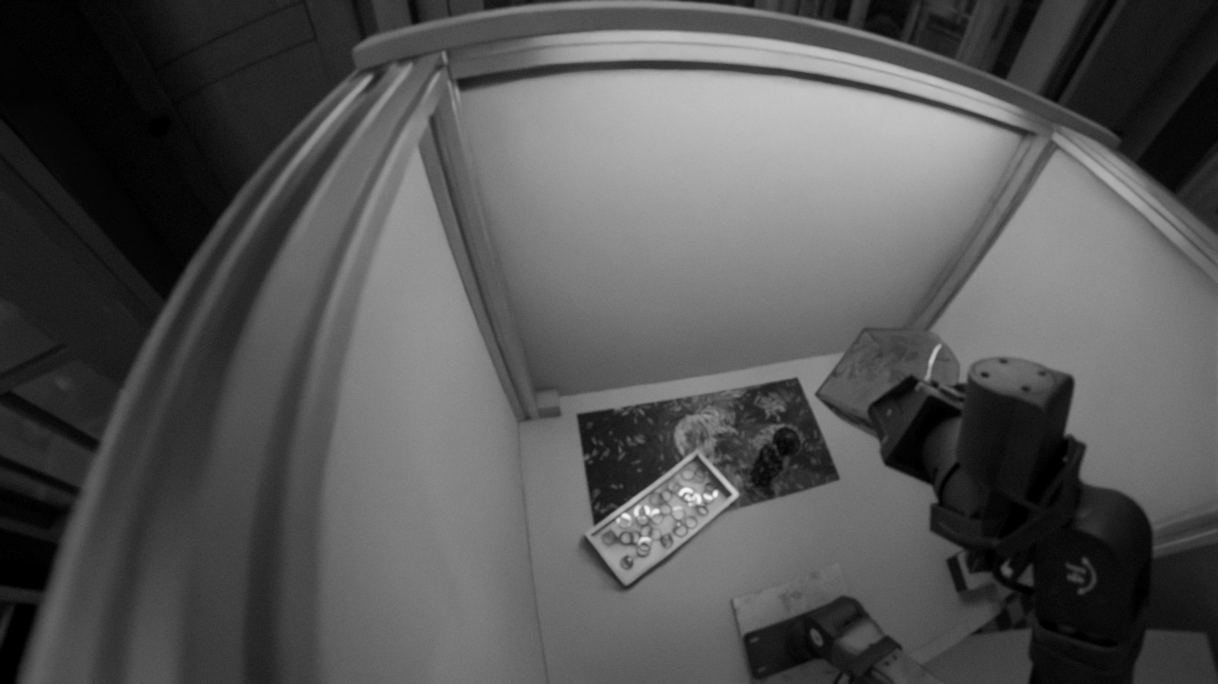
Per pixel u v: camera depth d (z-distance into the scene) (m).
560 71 0.307
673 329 0.645
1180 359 0.234
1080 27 0.387
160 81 0.260
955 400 0.271
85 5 0.158
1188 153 0.427
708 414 0.728
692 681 0.478
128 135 0.328
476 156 0.360
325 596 0.117
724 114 0.364
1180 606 0.568
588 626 0.528
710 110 0.359
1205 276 0.195
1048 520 0.134
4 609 0.651
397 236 0.254
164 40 0.232
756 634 0.497
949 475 0.226
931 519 0.233
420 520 0.229
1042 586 0.140
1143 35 0.321
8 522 0.289
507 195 0.404
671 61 0.313
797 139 0.394
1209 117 0.339
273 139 0.397
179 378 0.062
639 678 0.483
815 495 0.639
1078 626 0.114
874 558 0.567
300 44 0.318
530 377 0.672
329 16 0.305
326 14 0.302
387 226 0.237
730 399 0.745
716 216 0.474
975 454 0.182
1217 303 0.186
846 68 0.288
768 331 0.696
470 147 0.341
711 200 0.453
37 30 0.168
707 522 0.603
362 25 0.365
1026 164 0.395
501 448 0.535
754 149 0.402
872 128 0.384
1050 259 0.417
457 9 0.483
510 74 0.300
